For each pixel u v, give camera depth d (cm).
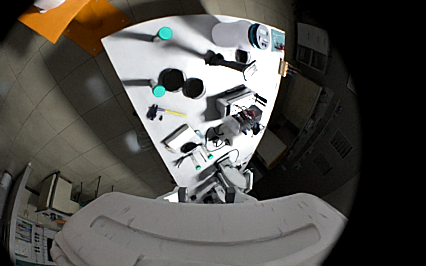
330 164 88.2
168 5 49.9
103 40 20.8
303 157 187.8
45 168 120.5
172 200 11.1
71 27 37.6
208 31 25.7
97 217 6.1
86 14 23.8
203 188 137.0
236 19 21.5
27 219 82.5
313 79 88.1
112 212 6.9
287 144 222.6
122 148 149.3
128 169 184.5
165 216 6.6
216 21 22.7
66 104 83.7
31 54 30.8
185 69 35.2
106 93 94.9
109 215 6.5
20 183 73.0
